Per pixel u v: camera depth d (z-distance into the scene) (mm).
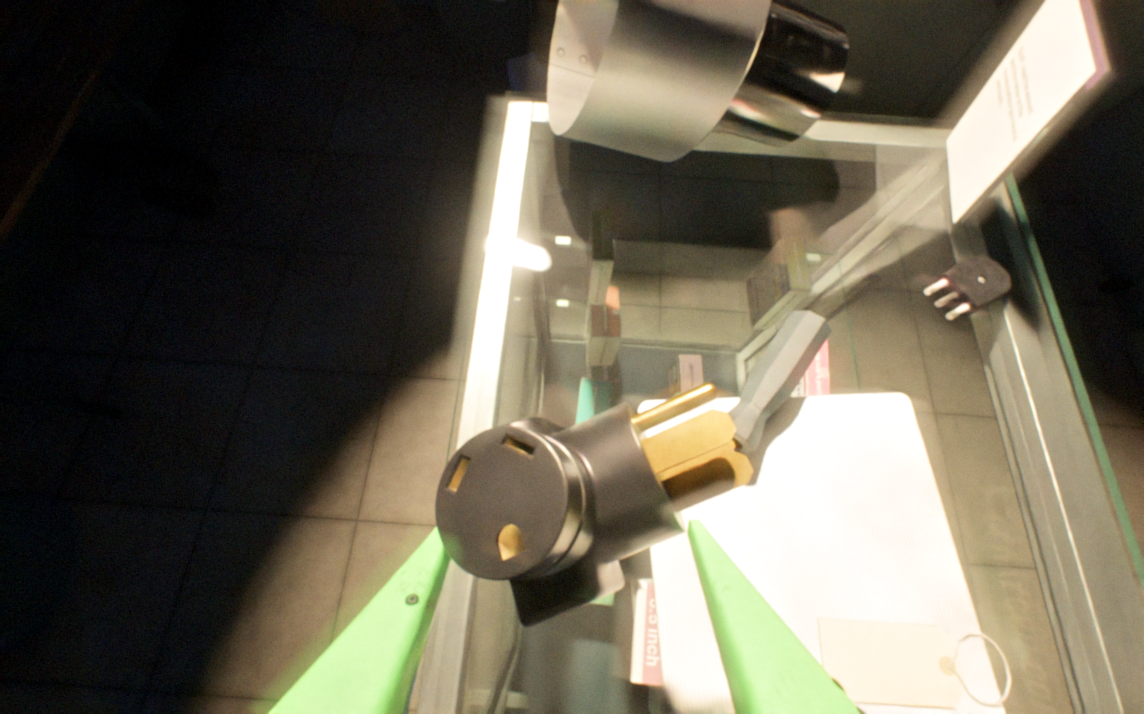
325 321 1365
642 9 271
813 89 359
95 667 1054
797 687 100
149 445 1230
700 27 283
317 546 1151
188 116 1632
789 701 98
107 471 1205
